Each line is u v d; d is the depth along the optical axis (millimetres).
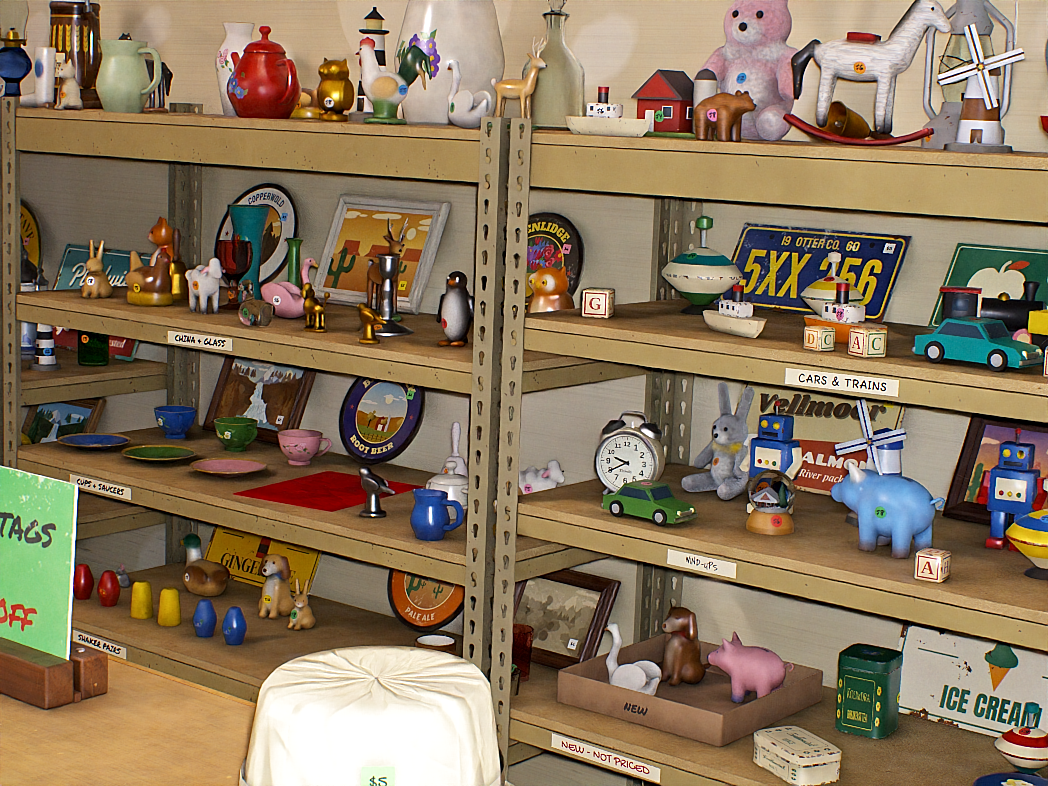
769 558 2506
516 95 2994
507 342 2757
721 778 2591
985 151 2391
